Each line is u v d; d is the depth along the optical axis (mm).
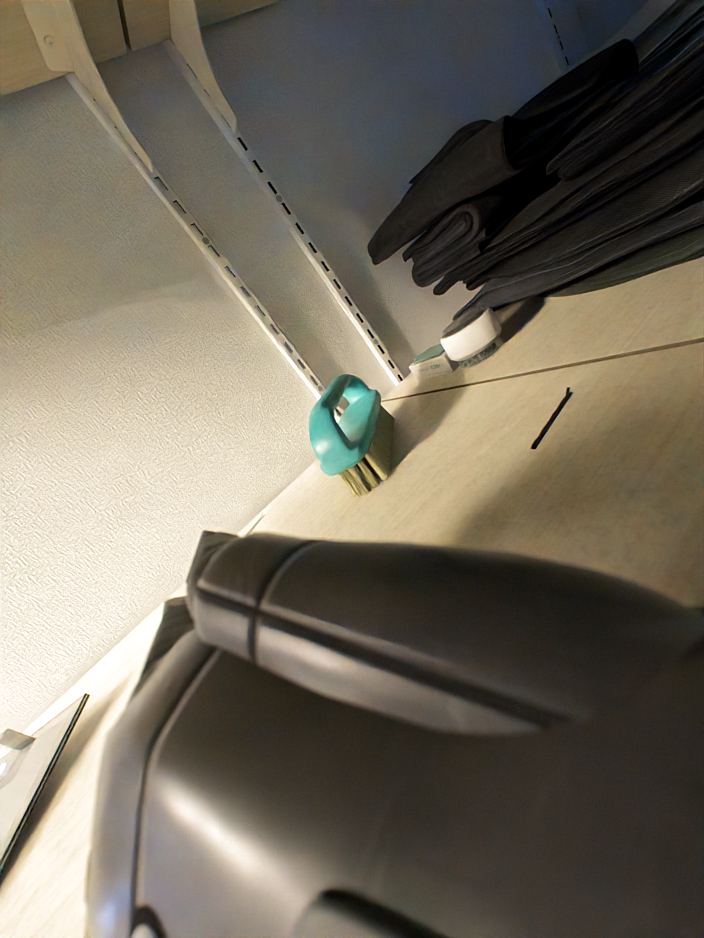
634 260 281
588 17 644
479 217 332
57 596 342
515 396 245
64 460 341
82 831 168
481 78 554
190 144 378
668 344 186
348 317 468
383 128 481
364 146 469
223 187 394
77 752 231
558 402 206
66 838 171
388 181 487
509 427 218
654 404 157
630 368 189
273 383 428
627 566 109
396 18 483
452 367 377
